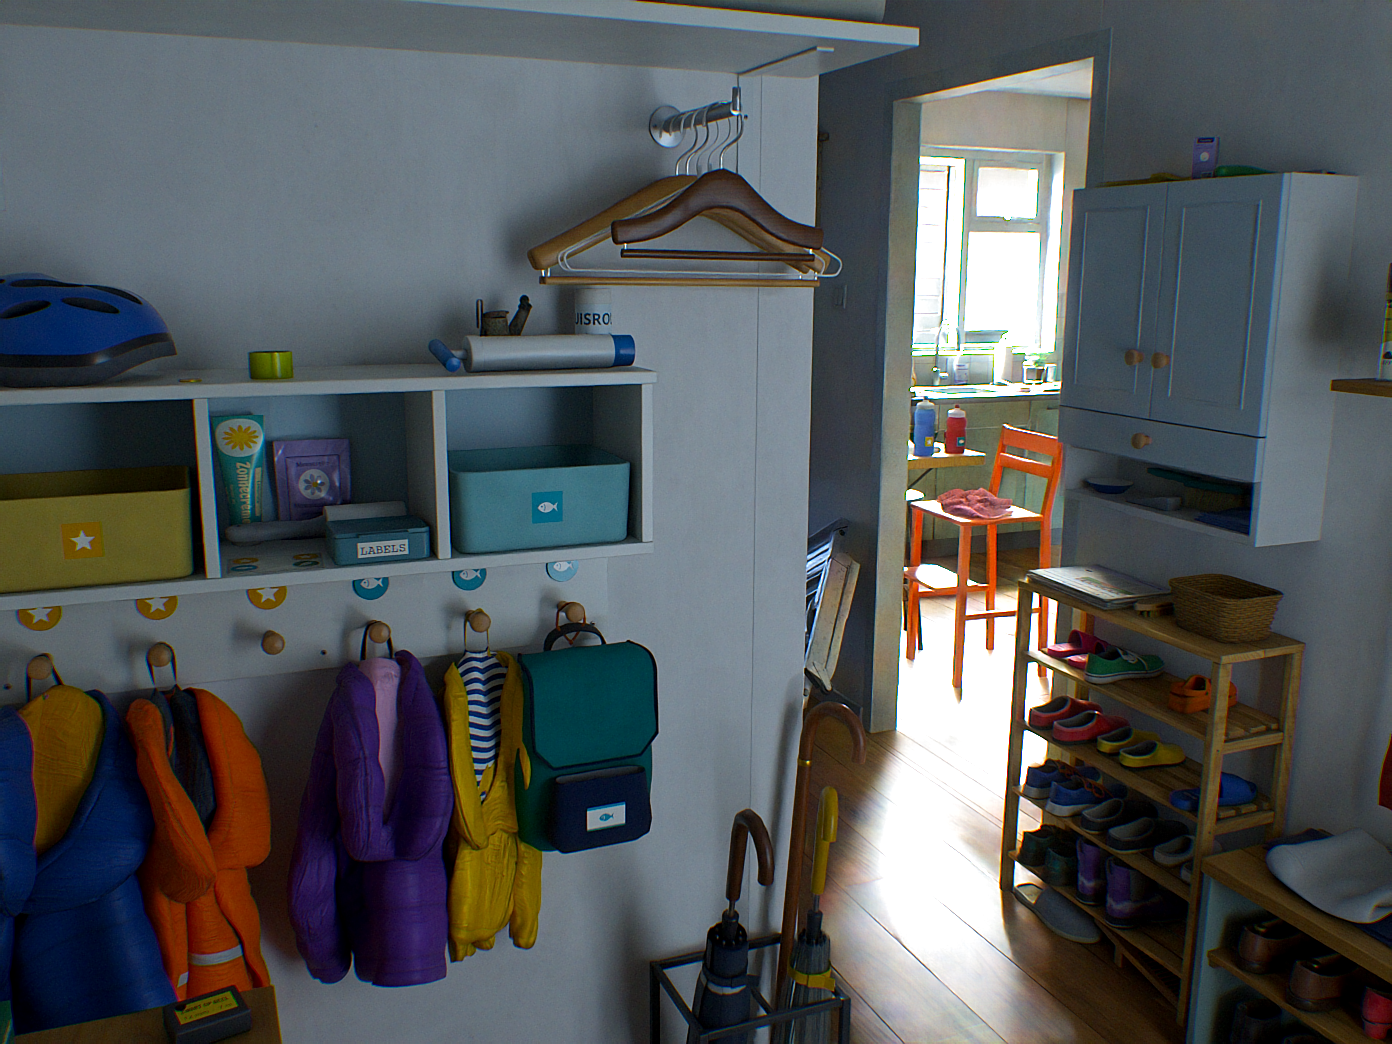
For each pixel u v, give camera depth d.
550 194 1.668
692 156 1.649
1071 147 7.268
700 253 1.554
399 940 1.569
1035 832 3.101
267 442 1.582
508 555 1.525
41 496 1.479
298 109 1.524
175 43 1.457
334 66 1.531
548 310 1.698
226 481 1.541
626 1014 1.969
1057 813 2.919
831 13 1.497
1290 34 2.441
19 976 1.456
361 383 1.409
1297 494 2.420
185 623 1.571
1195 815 2.522
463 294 1.648
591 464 1.722
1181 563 2.829
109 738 1.465
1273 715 2.611
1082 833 2.852
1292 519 2.428
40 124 1.419
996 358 7.226
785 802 2.010
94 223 1.460
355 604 1.652
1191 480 2.697
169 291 1.507
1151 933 2.746
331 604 1.639
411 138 1.584
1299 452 2.400
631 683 1.685
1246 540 2.420
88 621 1.524
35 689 1.515
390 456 1.647
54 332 1.301
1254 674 2.652
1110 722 2.918
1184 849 2.746
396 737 1.608
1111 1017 2.621
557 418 1.728
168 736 1.527
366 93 1.552
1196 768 2.761
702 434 1.825
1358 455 2.372
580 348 1.548
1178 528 2.830
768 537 1.902
